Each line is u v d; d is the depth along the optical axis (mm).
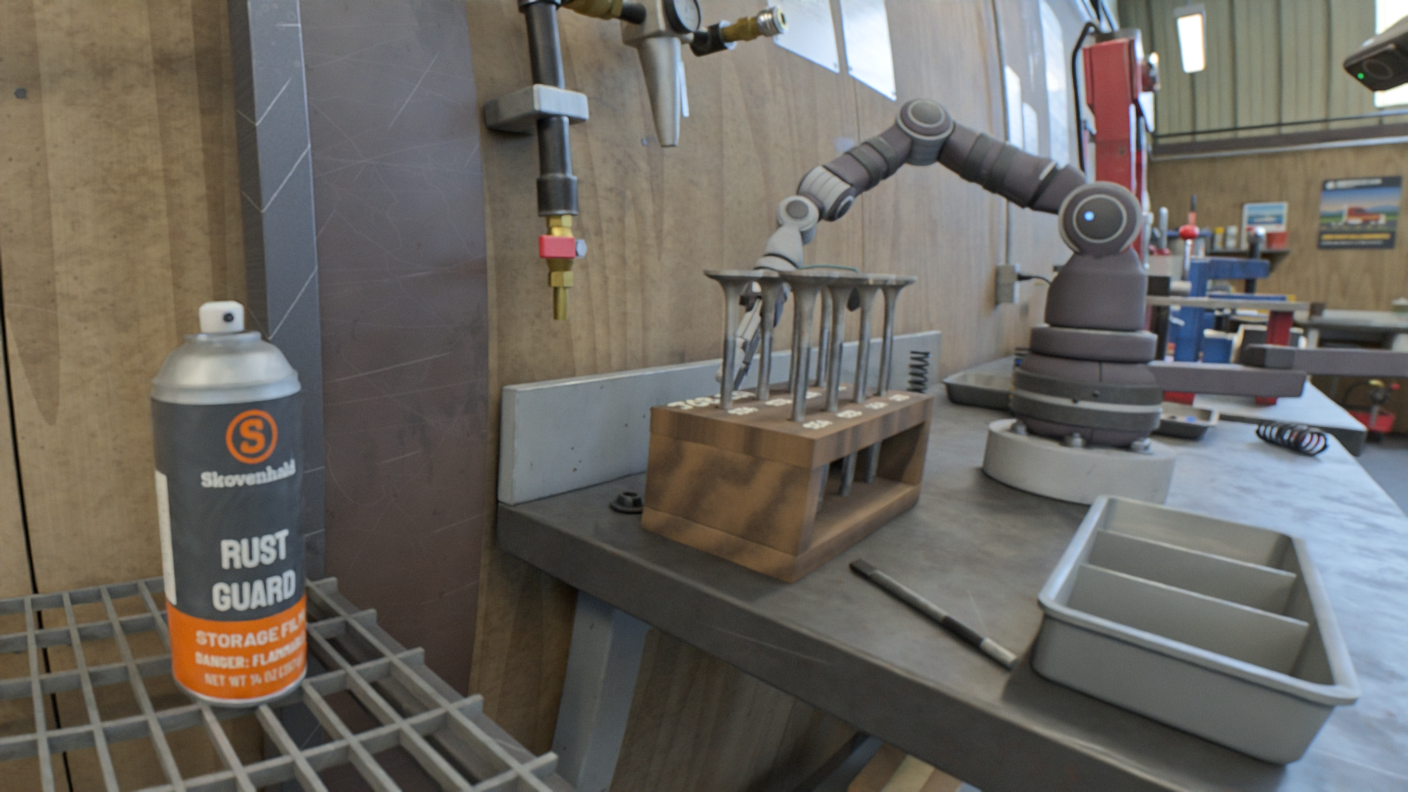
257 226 393
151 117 424
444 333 478
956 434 537
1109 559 206
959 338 948
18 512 438
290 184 385
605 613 480
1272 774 81
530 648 602
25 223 412
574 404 517
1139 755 114
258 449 264
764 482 331
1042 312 1278
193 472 268
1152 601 155
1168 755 108
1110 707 138
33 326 423
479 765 238
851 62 683
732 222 615
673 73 476
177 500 275
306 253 395
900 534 339
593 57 525
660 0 452
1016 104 1030
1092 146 1560
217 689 283
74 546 452
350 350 457
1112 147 548
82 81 407
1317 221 1759
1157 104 2713
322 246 440
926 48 786
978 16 896
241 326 286
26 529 458
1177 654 116
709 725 767
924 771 619
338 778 518
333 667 320
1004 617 218
